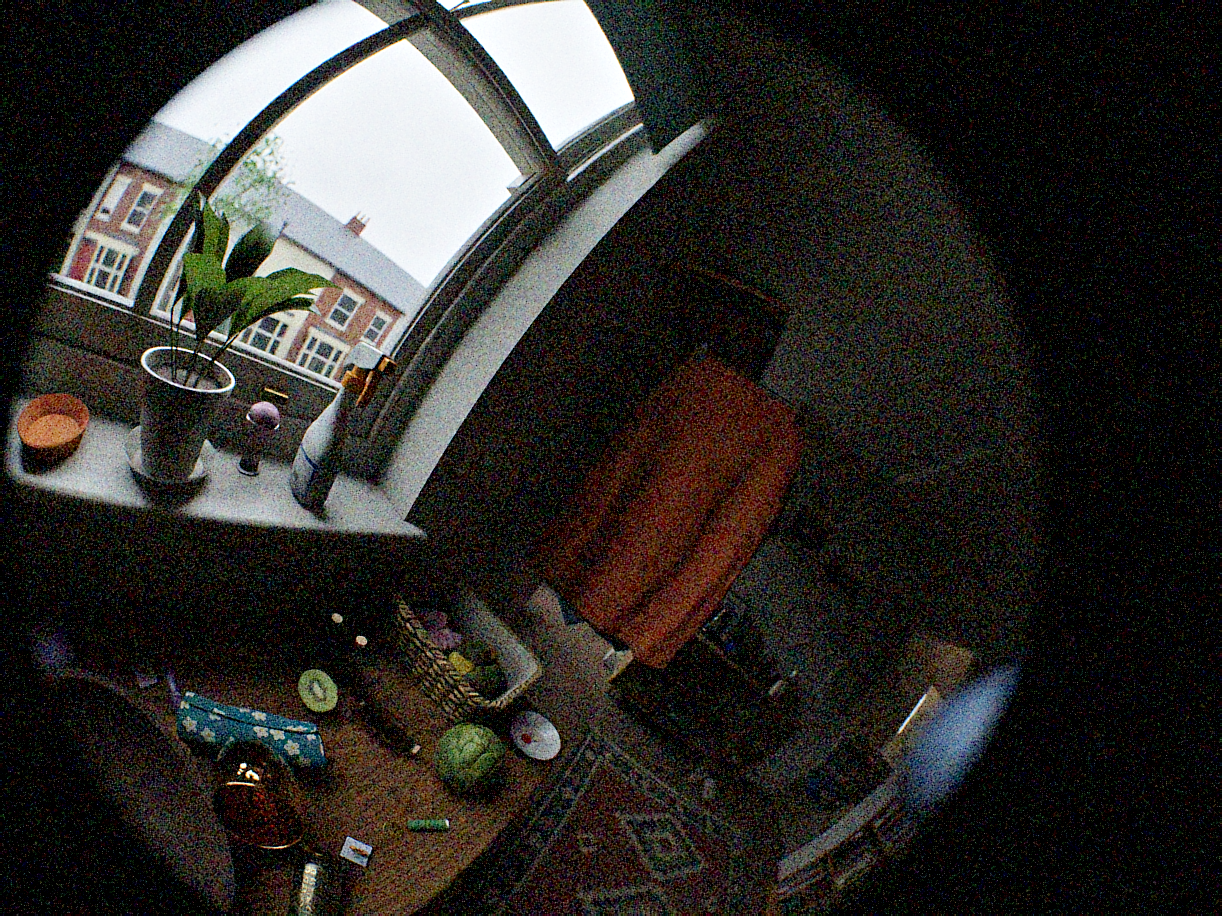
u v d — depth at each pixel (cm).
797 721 113.2
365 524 40.2
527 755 39.0
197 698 12.4
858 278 58.2
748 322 55.3
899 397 80.1
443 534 60.2
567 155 39.4
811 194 43.9
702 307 63.7
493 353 45.5
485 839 20.9
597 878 48.1
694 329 75.5
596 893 40.1
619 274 49.1
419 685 41.6
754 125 31.0
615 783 107.7
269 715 18.1
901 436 94.6
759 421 50.6
